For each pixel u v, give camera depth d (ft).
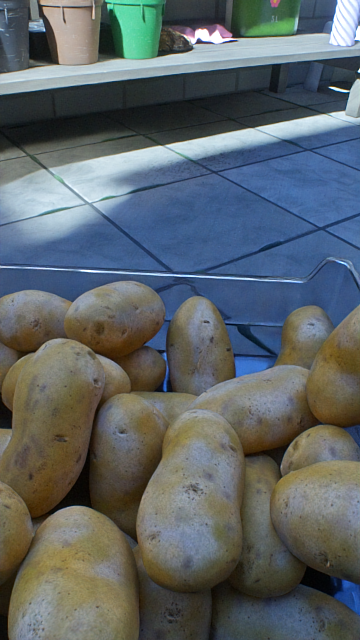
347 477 0.759
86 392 0.977
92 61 3.071
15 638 0.614
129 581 0.739
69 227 2.627
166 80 4.711
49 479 0.919
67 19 2.828
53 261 2.341
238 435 1.047
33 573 0.679
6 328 1.316
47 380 0.944
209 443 0.854
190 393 1.359
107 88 4.396
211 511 0.755
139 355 1.380
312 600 0.885
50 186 3.073
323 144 3.964
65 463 0.934
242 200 2.983
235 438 0.915
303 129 4.285
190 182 3.188
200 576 0.715
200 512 0.748
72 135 3.920
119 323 1.201
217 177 3.273
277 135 4.115
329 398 0.995
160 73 3.142
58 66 2.985
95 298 1.207
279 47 3.929
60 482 0.935
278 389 1.104
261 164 3.515
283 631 0.846
